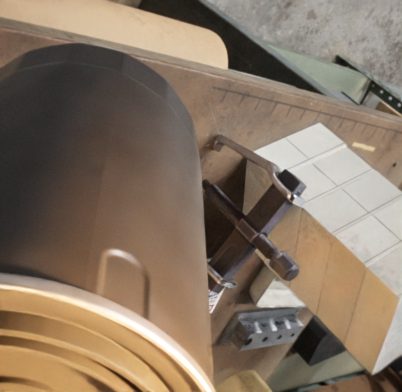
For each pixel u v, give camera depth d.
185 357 0.118
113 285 0.120
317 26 2.039
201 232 0.170
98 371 0.116
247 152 0.682
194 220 0.166
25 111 0.162
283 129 0.770
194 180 0.183
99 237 0.127
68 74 0.181
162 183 0.159
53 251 0.119
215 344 0.978
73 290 0.110
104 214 0.134
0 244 0.118
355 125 0.848
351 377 1.532
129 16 0.787
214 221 0.799
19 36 0.512
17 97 0.171
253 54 1.131
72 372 0.121
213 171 0.744
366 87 2.118
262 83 0.720
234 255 0.662
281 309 1.016
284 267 0.626
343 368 1.466
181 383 0.122
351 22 2.116
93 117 0.163
